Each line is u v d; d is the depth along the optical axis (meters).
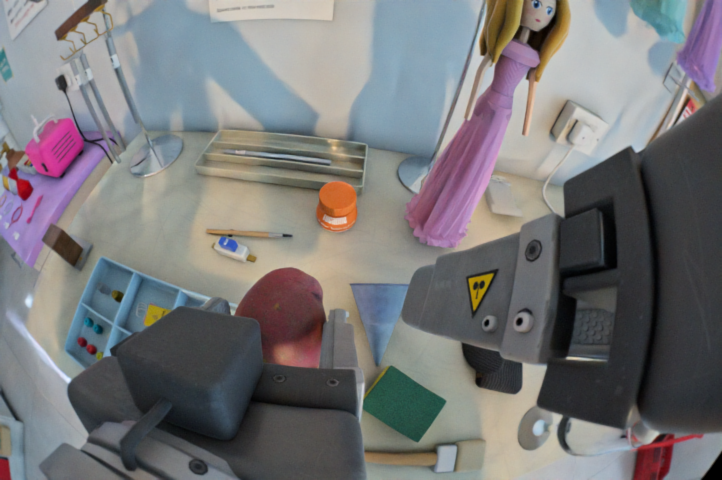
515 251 0.052
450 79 0.367
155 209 0.362
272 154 0.444
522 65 0.167
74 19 0.146
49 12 0.189
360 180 0.433
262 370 0.070
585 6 0.197
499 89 0.195
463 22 0.290
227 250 0.312
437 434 0.197
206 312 0.069
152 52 0.351
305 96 0.428
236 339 0.057
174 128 0.504
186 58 0.369
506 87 0.190
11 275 0.714
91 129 0.510
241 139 0.485
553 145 0.417
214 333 0.058
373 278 0.326
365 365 0.253
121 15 0.274
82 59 0.203
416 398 0.210
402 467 0.172
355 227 0.375
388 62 0.363
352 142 0.470
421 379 0.243
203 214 0.366
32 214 0.296
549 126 0.387
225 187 0.405
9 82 0.284
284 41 0.349
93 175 0.452
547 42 0.143
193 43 0.346
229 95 0.434
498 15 0.142
